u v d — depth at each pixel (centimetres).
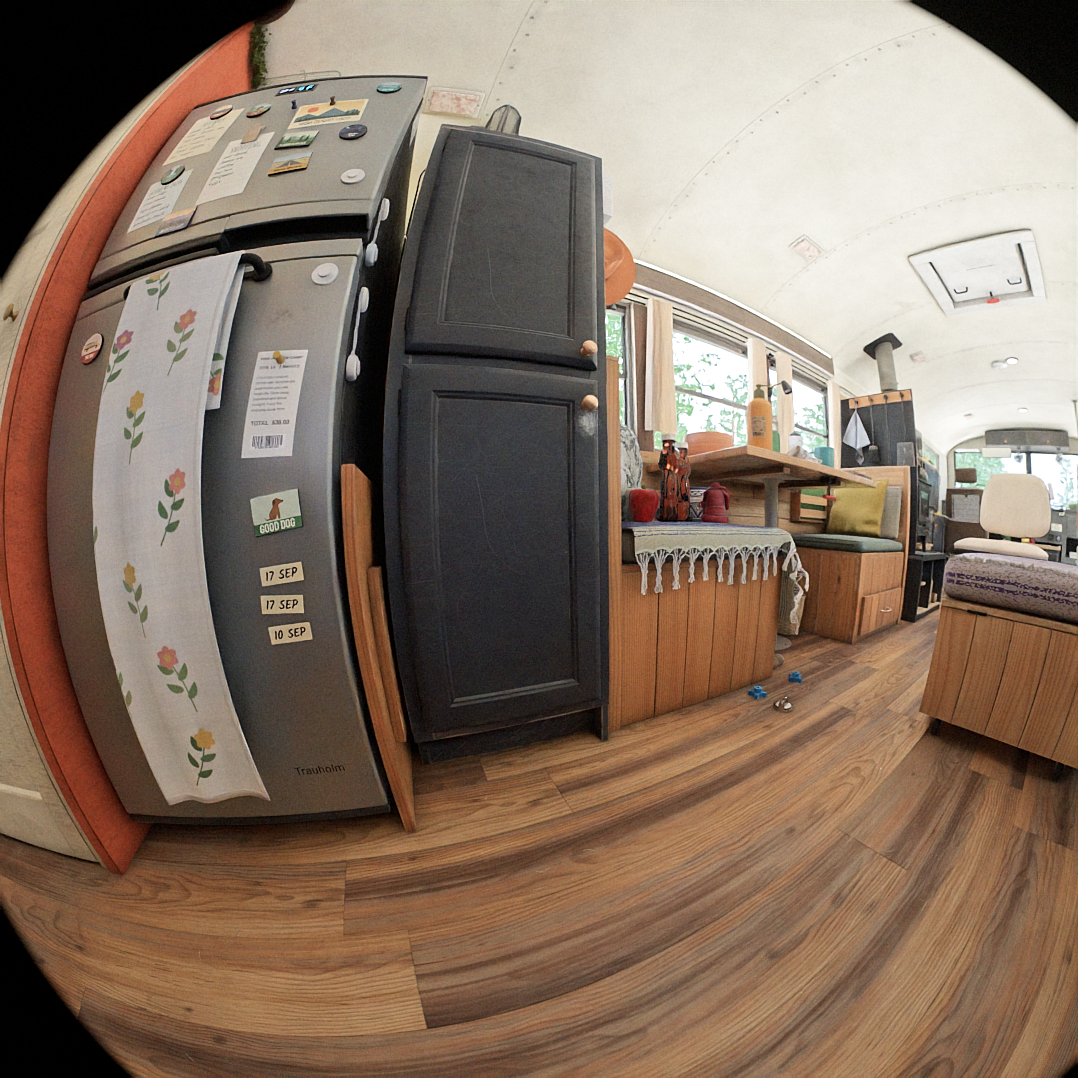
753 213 95.1
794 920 33.8
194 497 26.7
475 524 61.9
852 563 139.9
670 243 114.2
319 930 28.6
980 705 56.1
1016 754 50.5
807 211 87.6
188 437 25.0
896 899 31.6
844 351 184.3
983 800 42.7
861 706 89.8
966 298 102.3
